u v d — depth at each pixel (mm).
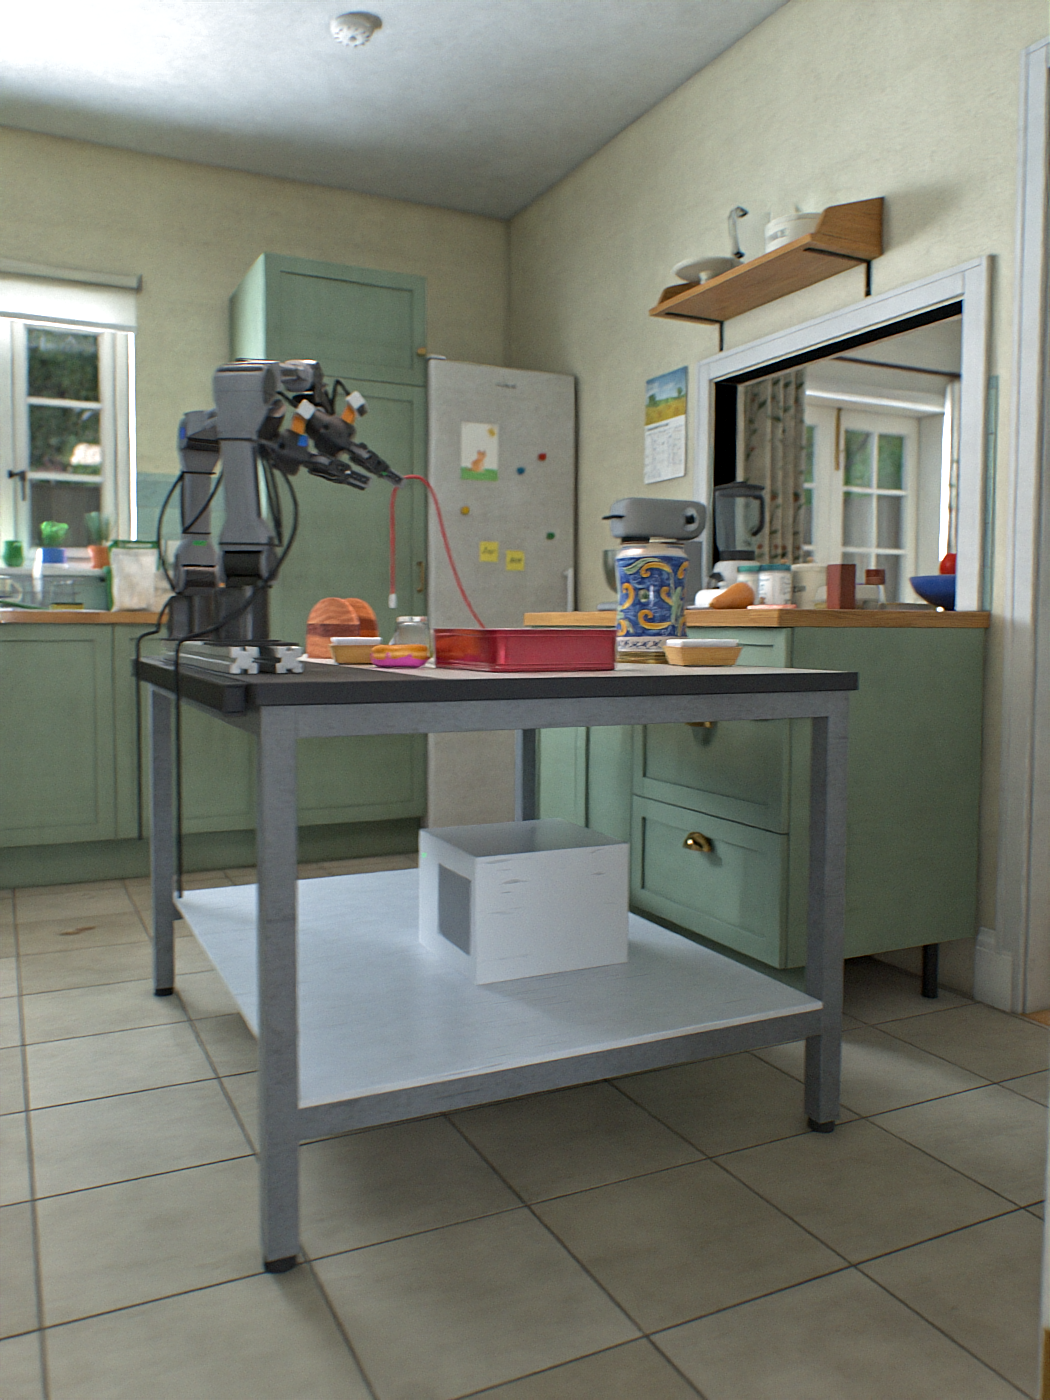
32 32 3260
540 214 4496
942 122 2595
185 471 2143
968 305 2519
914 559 6254
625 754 2818
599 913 2018
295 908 1432
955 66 2556
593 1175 1714
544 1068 1610
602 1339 1318
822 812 1833
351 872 3804
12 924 3121
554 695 1573
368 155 4114
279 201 4327
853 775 2339
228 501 1687
